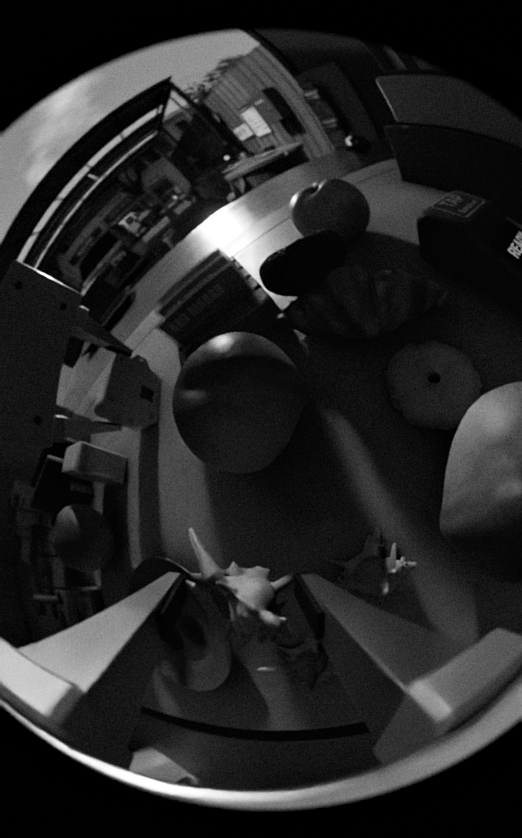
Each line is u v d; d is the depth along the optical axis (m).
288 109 0.933
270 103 0.848
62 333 0.139
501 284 0.098
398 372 0.132
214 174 2.742
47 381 0.131
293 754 0.067
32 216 1.733
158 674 0.136
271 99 0.795
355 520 0.127
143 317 0.406
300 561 0.133
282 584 0.079
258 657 0.115
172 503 0.200
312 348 0.184
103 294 1.080
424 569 0.097
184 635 0.138
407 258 0.169
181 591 0.069
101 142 1.444
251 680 0.107
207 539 0.170
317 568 0.127
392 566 0.095
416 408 0.120
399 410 0.128
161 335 0.326
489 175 0.085
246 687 0.105
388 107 0.207
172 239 4.403
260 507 0.159
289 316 0.177
